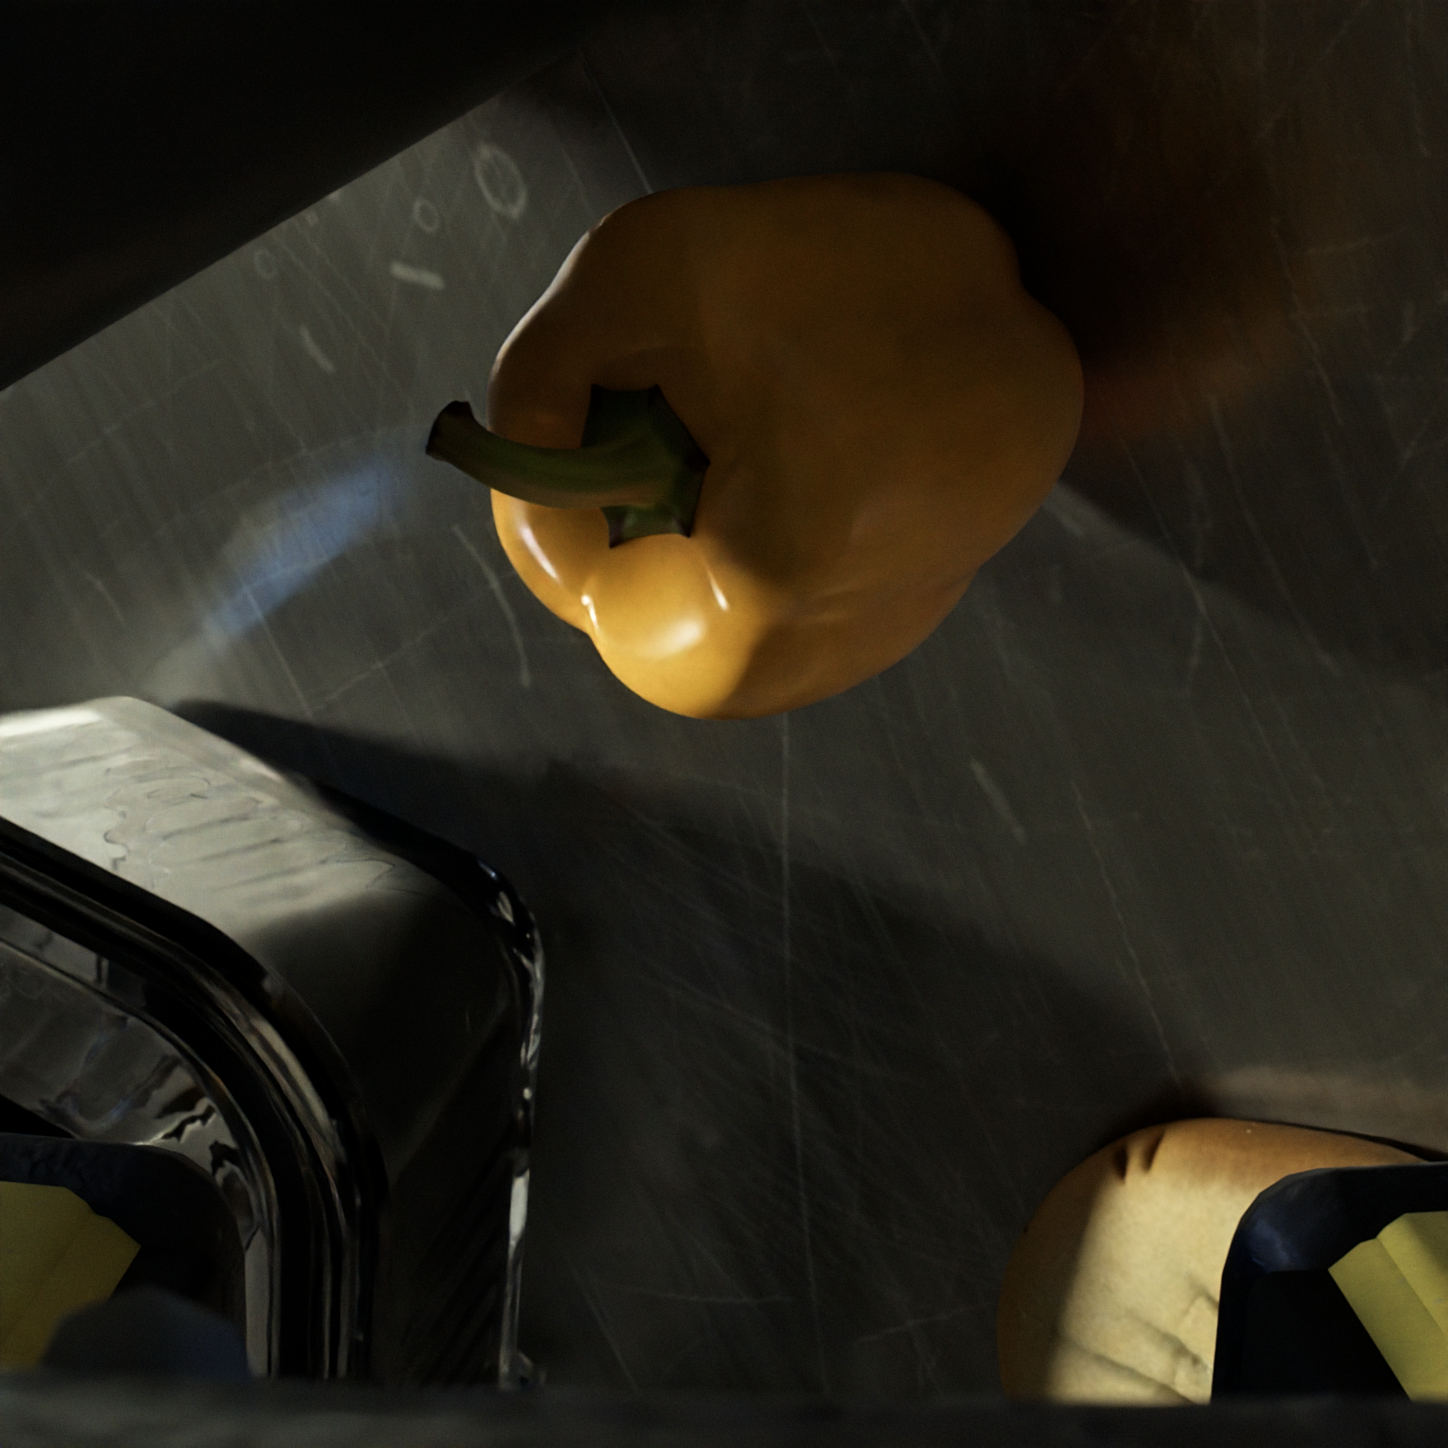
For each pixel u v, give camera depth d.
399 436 0.386
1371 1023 0.332
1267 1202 0.116
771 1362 0.399
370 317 0.383
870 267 0.294
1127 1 0.313
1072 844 0.348
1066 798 0.346
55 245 0.268
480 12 0.316
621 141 0.354
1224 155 0.312
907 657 0.353
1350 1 0.299
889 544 0.284
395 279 0.379
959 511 0.288
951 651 0.349
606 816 0.386
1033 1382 0.358
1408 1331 0.107
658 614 0.293
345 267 0.383
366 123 0.304
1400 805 0.322
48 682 0.438
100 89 0.269
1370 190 0.304
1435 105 0.297
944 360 0.290
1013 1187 0.367
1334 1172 0.116
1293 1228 0.114
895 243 0.298
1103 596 0.336
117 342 0.409
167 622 0.420
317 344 0.389
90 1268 0.112
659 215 0.291
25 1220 0.114
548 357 0.298
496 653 0.388
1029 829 0.350
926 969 0.365
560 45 0.334
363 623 0.399
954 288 0.302
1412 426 0.309
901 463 0.282
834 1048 0.376
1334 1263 0.113
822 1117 0.381
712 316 0.285
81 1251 0.113
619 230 0.293
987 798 0.352
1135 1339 0.345
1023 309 0.309
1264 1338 0.111
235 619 0.412
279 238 0.388
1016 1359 0.360
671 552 0.295
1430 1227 0.113
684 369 0.287
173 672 0.422
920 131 0.331
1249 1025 0.341
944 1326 0.380
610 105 0.353
